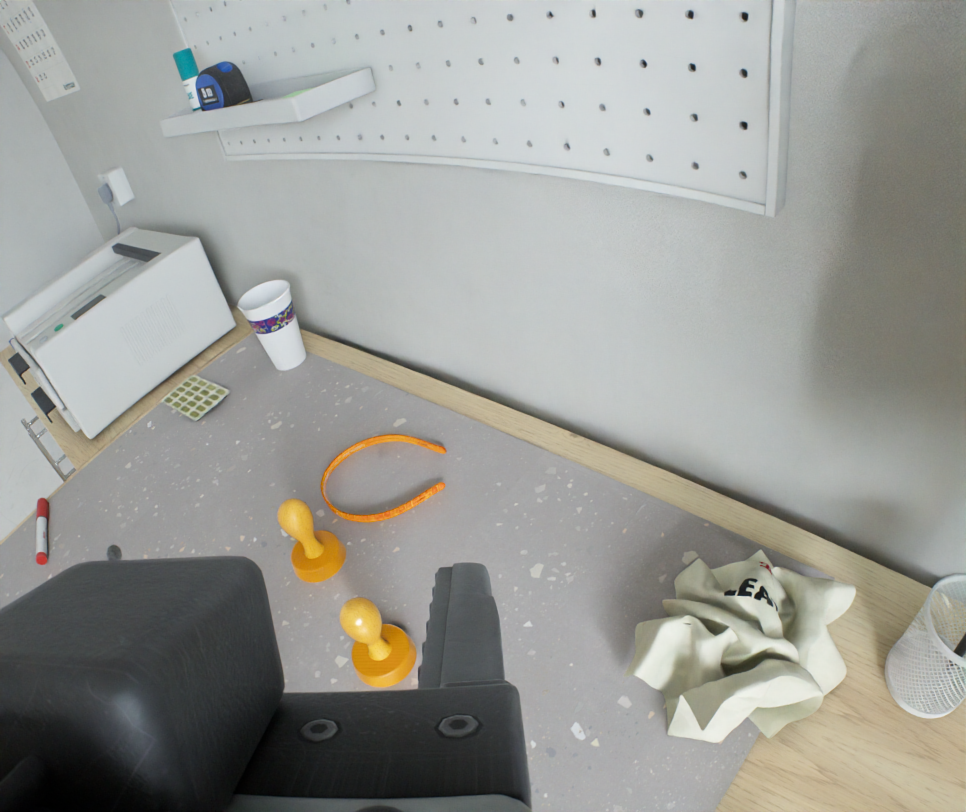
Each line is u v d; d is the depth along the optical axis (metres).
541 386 0.744
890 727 0.417
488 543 0.620
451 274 0.711
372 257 0.786
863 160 0.340
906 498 0.491
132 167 1.086
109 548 0.064
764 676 0.395
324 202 0.768
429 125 0.538
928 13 0.265
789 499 0.597
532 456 0.692
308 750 0.056
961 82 0.274
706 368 0.564
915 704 0.411
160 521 0.723
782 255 0.435
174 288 0.958
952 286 0.350
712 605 0.462
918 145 0.308
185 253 0.947
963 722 0.401
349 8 0.482
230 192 0.902
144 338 0.949
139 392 0.979
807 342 0.471
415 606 0.582
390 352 0.917
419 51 0.479
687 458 0.661
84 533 0.734
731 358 0.537
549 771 0.455
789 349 0.488
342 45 0.522
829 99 0.327
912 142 0.310
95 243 1.518
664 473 0.648
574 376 0.695
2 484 1.533
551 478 0.665
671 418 0.638
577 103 0.430
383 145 0.593
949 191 0.313
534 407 0.781
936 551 0.498
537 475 0.671
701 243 0.478
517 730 0.059
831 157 0.354
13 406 1.490
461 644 0.094
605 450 0.685
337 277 0.872
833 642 0.437
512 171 0.551
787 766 0.420
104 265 1.096
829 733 0.429
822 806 0.390
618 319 0.596
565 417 0.754
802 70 0.326
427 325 0.811
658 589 0.551
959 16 0.259
